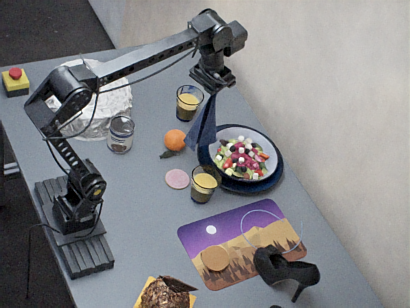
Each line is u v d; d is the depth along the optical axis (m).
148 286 1.761
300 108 2.196
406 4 1.696
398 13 1.727
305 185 2.273
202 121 1.976
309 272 1.767
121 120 2.072
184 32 1.576
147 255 1.897
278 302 1.895
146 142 2.162
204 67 1.715
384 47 1.799
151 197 2.028
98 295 1.786
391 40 1.770
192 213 2.024
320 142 2.144
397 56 1.765
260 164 2.152
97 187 1.738
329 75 2.027
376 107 1.880
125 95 2.141
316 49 2.053
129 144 2.090
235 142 2.183
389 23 1.762
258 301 1.883
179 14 2.787
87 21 3.593
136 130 2.185
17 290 2.539
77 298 1.768
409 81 1.748
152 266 1.878
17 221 2.727
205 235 1.981
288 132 2.289
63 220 1.792
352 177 2.044
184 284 1.692
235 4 2.394
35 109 1.436
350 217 2.098
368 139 1.940
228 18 2.457
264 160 2.186
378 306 1.961
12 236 2.679
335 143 2.078
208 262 1.907
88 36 3.520
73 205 1.805
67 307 2.540
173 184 2.068
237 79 2.501
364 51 1.870
